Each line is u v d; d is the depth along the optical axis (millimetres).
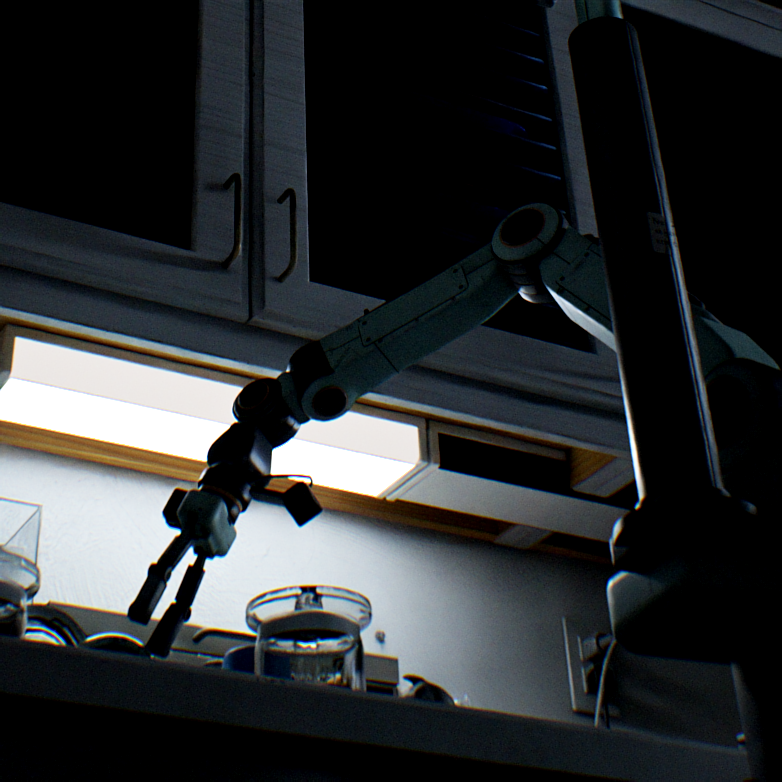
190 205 1786
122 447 1890
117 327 1654
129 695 1076
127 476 1894
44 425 1792
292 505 1274
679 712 2067
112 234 1693
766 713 959
